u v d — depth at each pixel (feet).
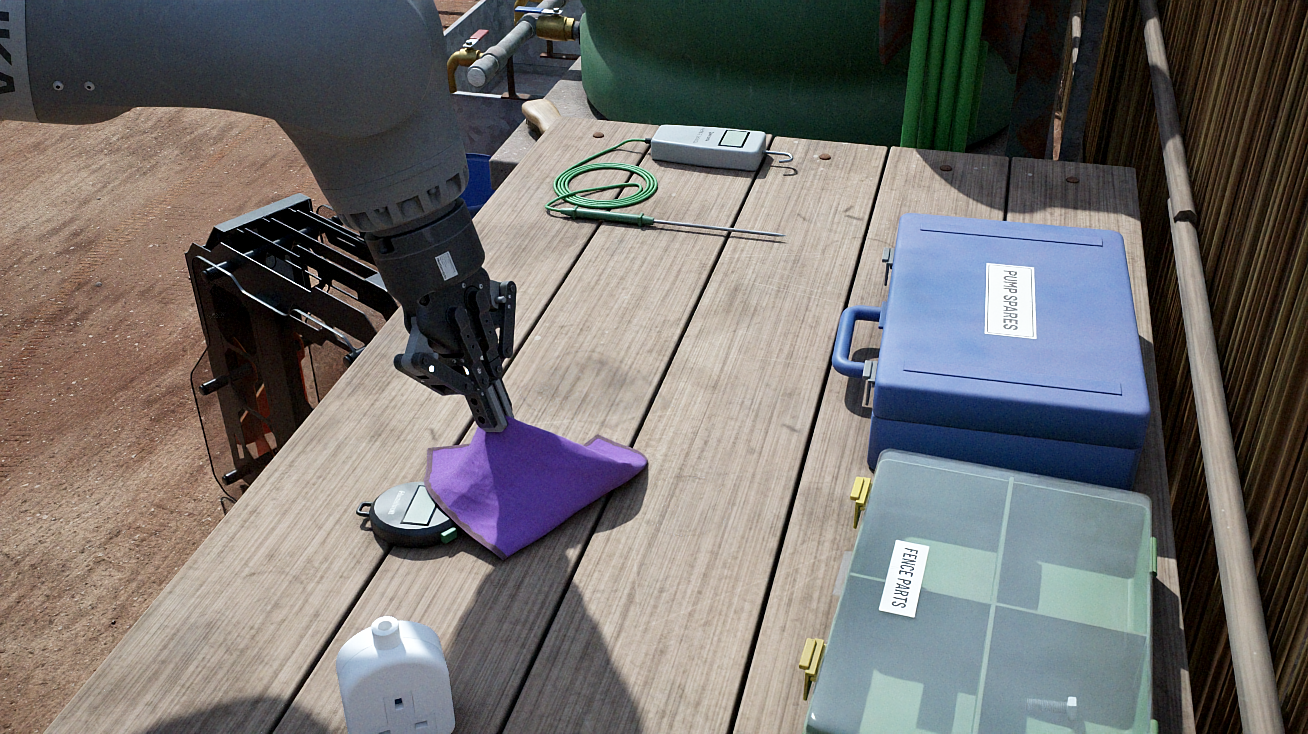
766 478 3.378
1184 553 3.680
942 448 3.301
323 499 3.333
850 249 4.419
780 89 6.970
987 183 4.833
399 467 3.440
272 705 2.759
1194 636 3.443
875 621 2.857
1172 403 4.159
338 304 5.971
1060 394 3.191
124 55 2.519
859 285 4.213
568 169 4.967
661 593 3.024
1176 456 4.023
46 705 6.246
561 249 4.449
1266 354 3.127
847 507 3.276
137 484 7.665
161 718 2.735
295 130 2.773
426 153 2.824
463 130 9.231
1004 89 7.363
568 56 9.095
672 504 3.295
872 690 2.755
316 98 2.577
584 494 3.229
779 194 4.783
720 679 2.800
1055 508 3.100
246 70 2.527
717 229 4.516
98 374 8.655
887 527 3.194
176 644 2.913
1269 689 2.492
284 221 6.986
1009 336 3.417
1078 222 4.558
